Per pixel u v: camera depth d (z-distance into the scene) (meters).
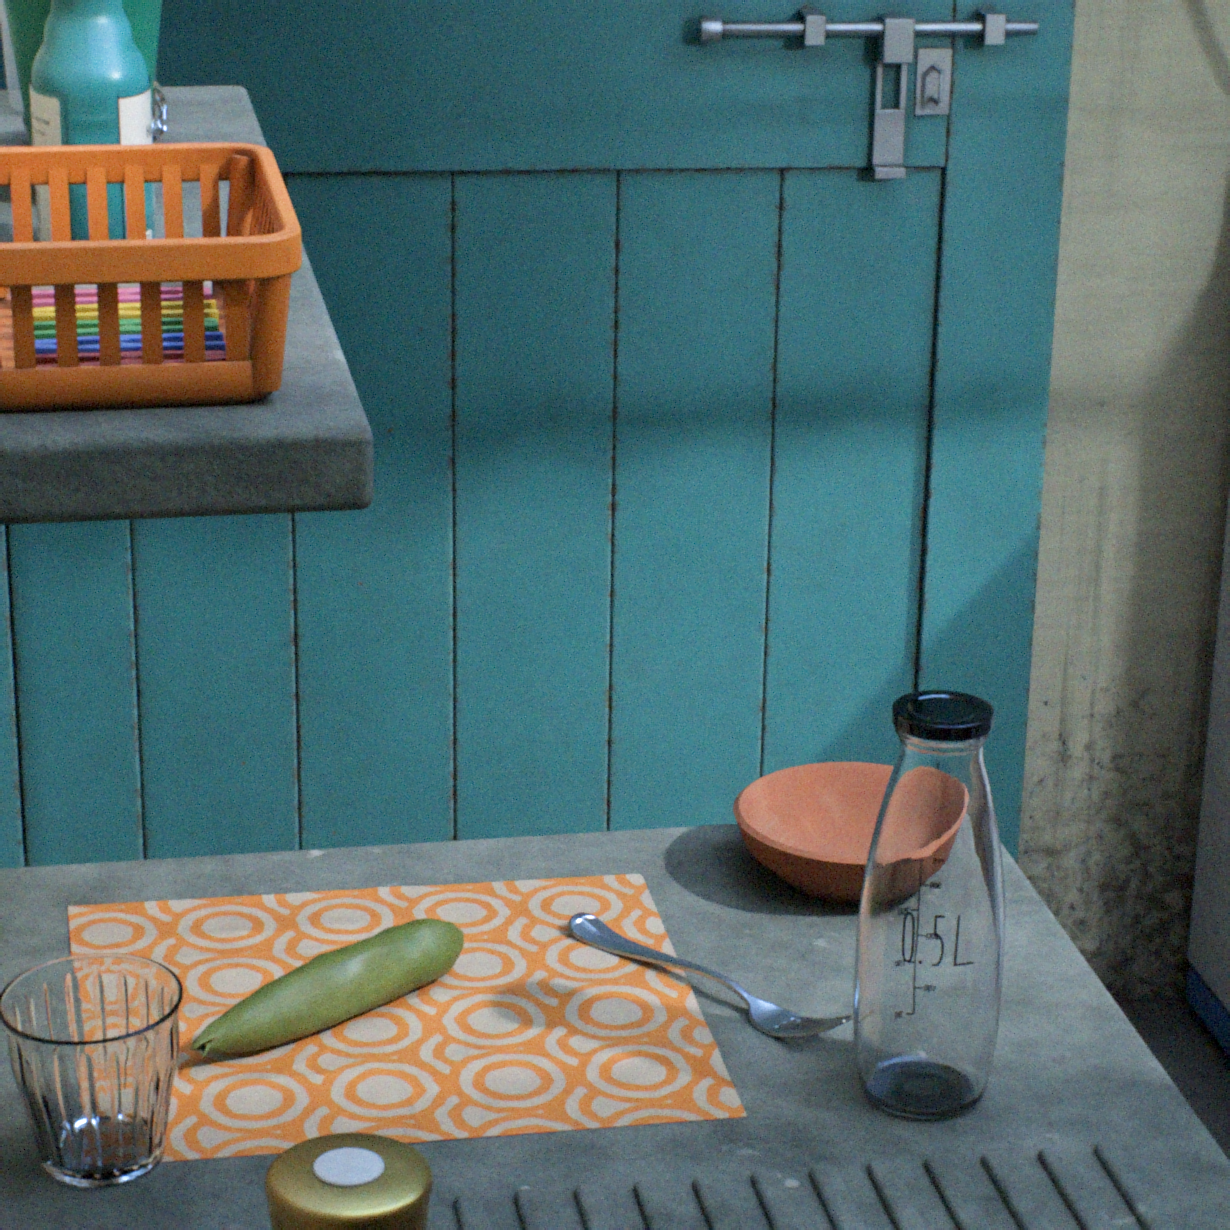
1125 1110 1.500
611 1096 1.504
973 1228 1.387
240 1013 1.523
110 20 1.188
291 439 1.012
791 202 2.763
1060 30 2.726
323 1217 0.749
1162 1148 1.466
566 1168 1.440
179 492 1.011
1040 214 2.783
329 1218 0.748
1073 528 3.031
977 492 2.870
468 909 1.698
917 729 1.426
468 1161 1.445
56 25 1.186
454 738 2.912
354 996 1.557
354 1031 1.562
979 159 2.759
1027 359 2.830
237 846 2.924
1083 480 3.015
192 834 2.914
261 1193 1.416
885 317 2.810
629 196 2.745
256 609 2.843
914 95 2.733
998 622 2.918
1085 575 3.051
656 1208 1.399
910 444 2.856
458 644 2.876
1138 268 2.948
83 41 1.181
